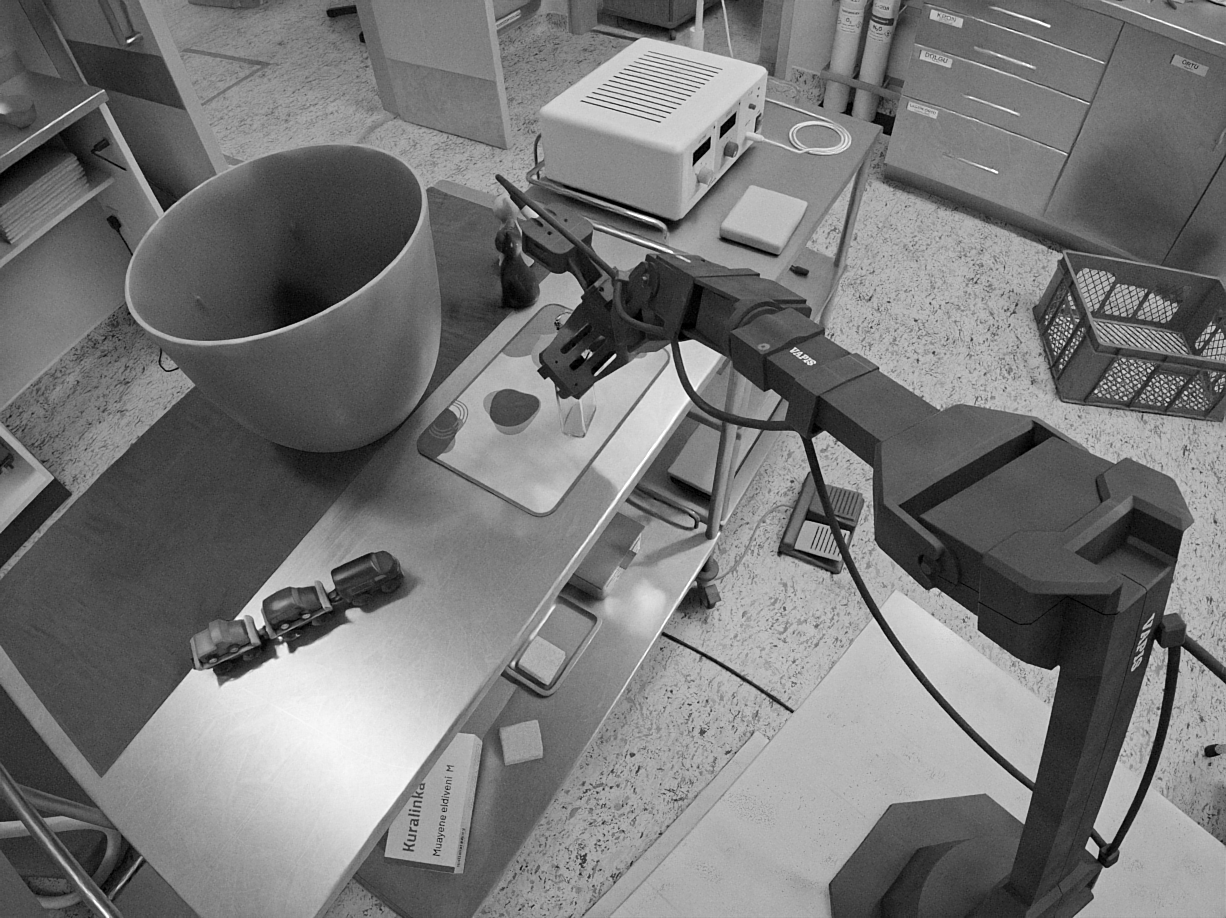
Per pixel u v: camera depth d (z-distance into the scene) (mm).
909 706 595
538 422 783
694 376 816
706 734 1446
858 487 1777
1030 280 2216
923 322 2107
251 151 2862
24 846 1033
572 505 724
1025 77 1918
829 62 2730
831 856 529
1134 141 1847
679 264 478
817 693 607
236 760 582
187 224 682
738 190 1124
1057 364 1954
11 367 1911
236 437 790
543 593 669
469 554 695
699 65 1094
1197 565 1593
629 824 1348
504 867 1074
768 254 1029
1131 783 536
